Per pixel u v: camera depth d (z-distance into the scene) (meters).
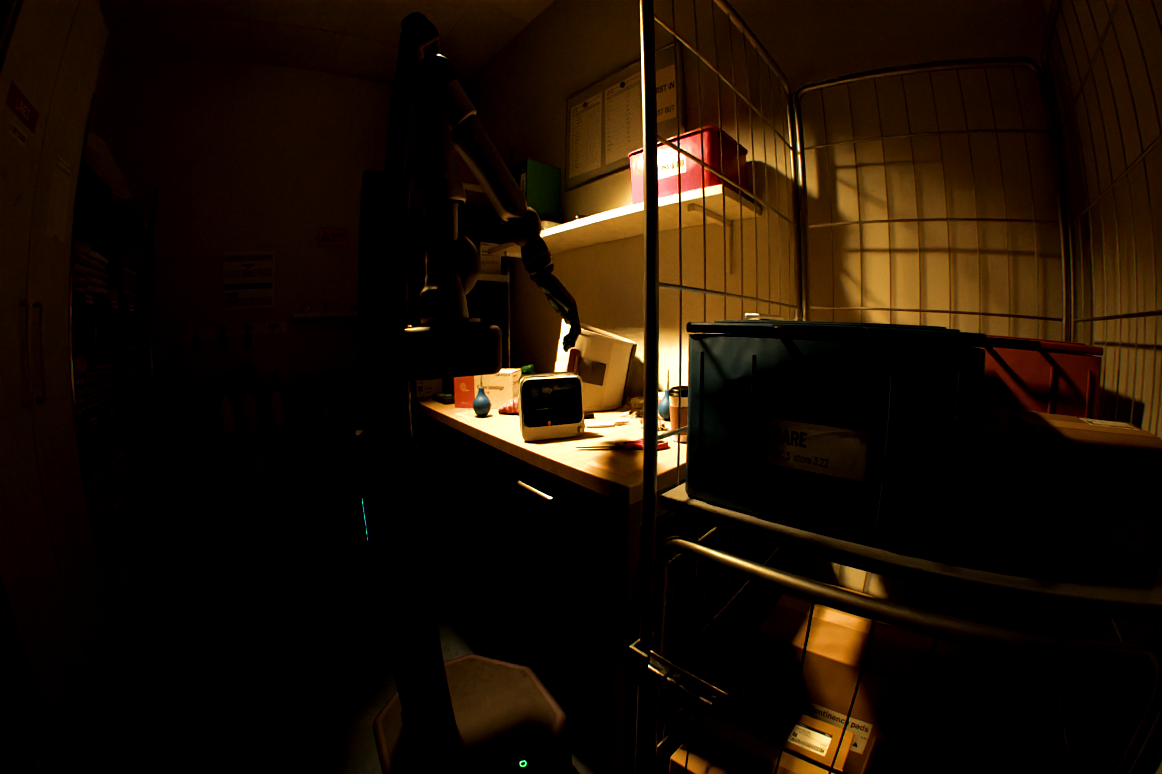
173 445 1.481
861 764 0.649
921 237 0.842
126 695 0.489
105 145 0.602
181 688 0.761
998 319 0.709
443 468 1.902
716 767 0.630
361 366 0.650
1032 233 0.616
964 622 0.293
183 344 1.506
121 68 0.867
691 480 0.588
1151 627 0.155
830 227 1.025
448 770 0.710
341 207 2.237
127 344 1.223
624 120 1.532
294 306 2.069
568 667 1.114
